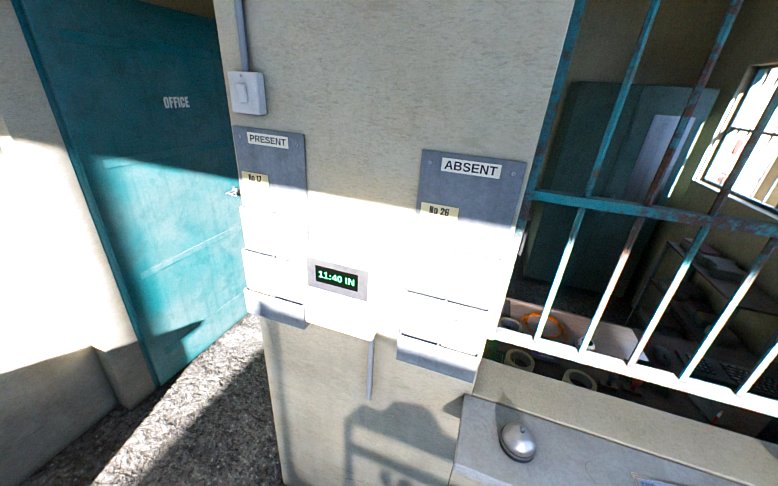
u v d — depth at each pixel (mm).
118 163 1476
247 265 939
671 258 2562
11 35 1100
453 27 569
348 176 757
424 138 663
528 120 587
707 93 2279
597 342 1459
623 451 782
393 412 1047
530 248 3226
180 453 1620
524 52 549
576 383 1246
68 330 1520
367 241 770
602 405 890
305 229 839
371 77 649
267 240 897
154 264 1743
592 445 791
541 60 545
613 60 2762
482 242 705
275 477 1550
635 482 720
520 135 601
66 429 1596
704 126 2493
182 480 1514
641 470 745
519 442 743
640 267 3004
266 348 1140
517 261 3201
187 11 1756
